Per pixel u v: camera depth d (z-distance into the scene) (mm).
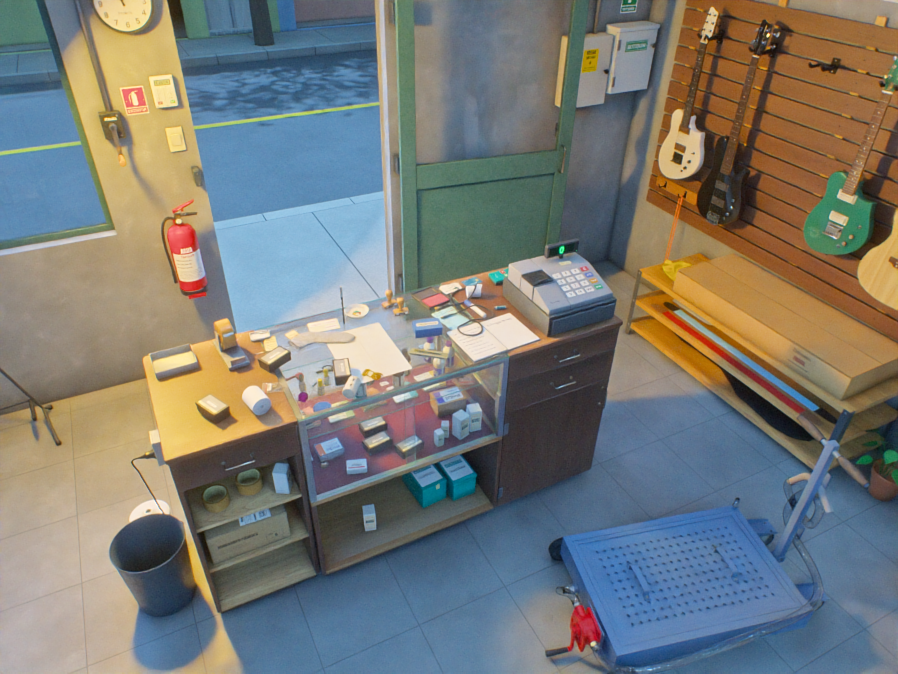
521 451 2903
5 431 3527
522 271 2710
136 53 3002
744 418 3658
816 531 3039
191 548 2936
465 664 2520
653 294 4195
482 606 2718
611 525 3057
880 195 3094
